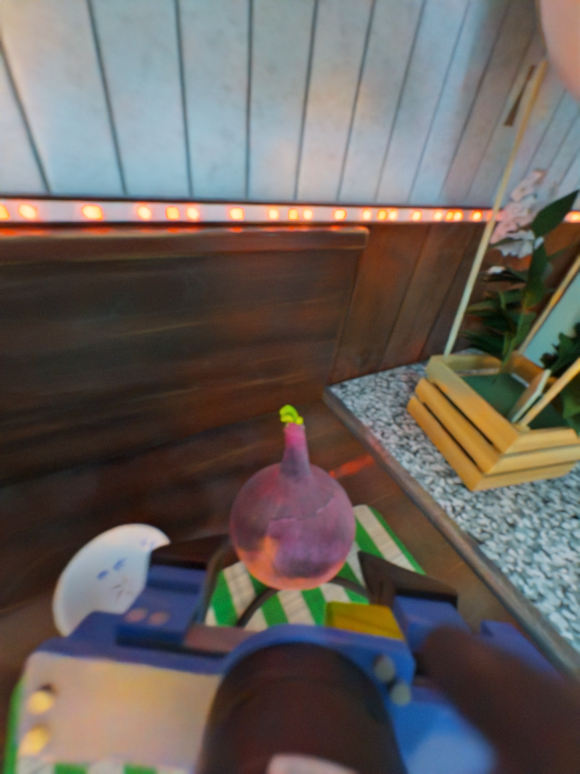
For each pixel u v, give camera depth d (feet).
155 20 0.568
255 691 0.250
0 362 0.730
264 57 0.668
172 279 0.795
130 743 0.290
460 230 1.256
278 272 0.921
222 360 1.023
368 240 1.081
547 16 0.650
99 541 0.769
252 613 0.726
